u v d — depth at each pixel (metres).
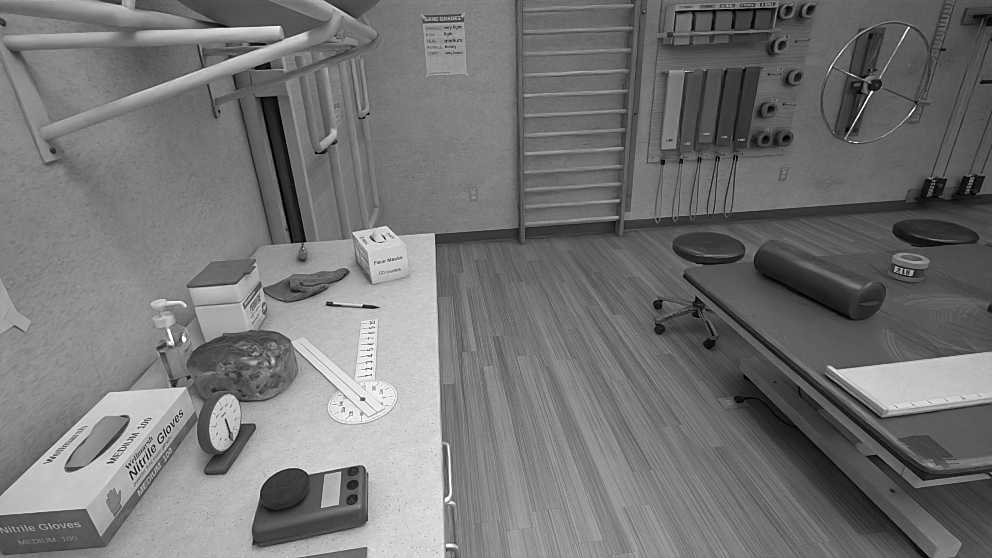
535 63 3.710
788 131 4.017
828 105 4.106
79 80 0.873
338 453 0.748
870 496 1.653
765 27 3.658
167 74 1.168
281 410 0.847
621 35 3.701
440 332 2.846
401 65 3.609
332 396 0.878
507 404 2.230
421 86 3.682
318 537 0.616
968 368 1.420
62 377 0.782
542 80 3.765
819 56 3.935
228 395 0.748
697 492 1.746
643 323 2.853
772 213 4.447
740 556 1.520
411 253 1.521
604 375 2.404
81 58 0.883
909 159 4.393
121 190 0.964
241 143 1.578
